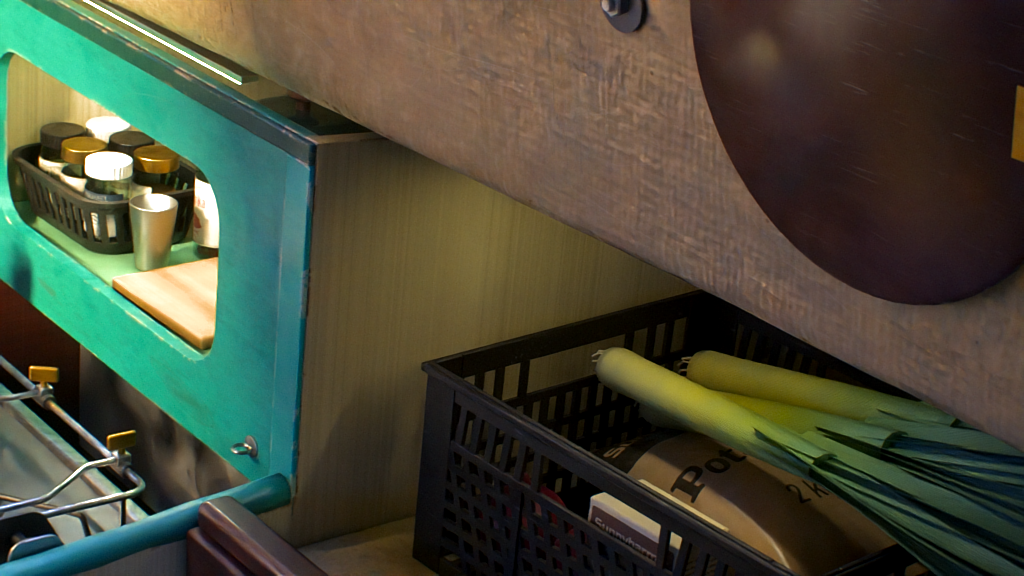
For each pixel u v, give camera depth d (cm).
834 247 107.1
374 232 150.2
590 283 165.9
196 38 162.9
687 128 117.3
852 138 103.5
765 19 105.9
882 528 129.4
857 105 102.4
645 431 169.3
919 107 99.0
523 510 145.1
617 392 172.6
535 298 162.7
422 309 155.7
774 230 113.9
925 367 107.1
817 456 139.4
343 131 197.0
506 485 155.3
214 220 184.3
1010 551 126.8
